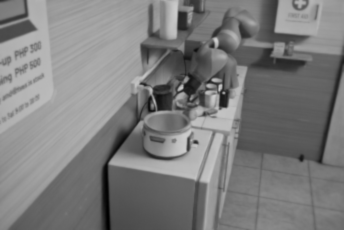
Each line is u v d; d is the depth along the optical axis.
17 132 1.215
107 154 1.997
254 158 3.558
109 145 2.007
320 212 2.899
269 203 2.977
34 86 1.268
